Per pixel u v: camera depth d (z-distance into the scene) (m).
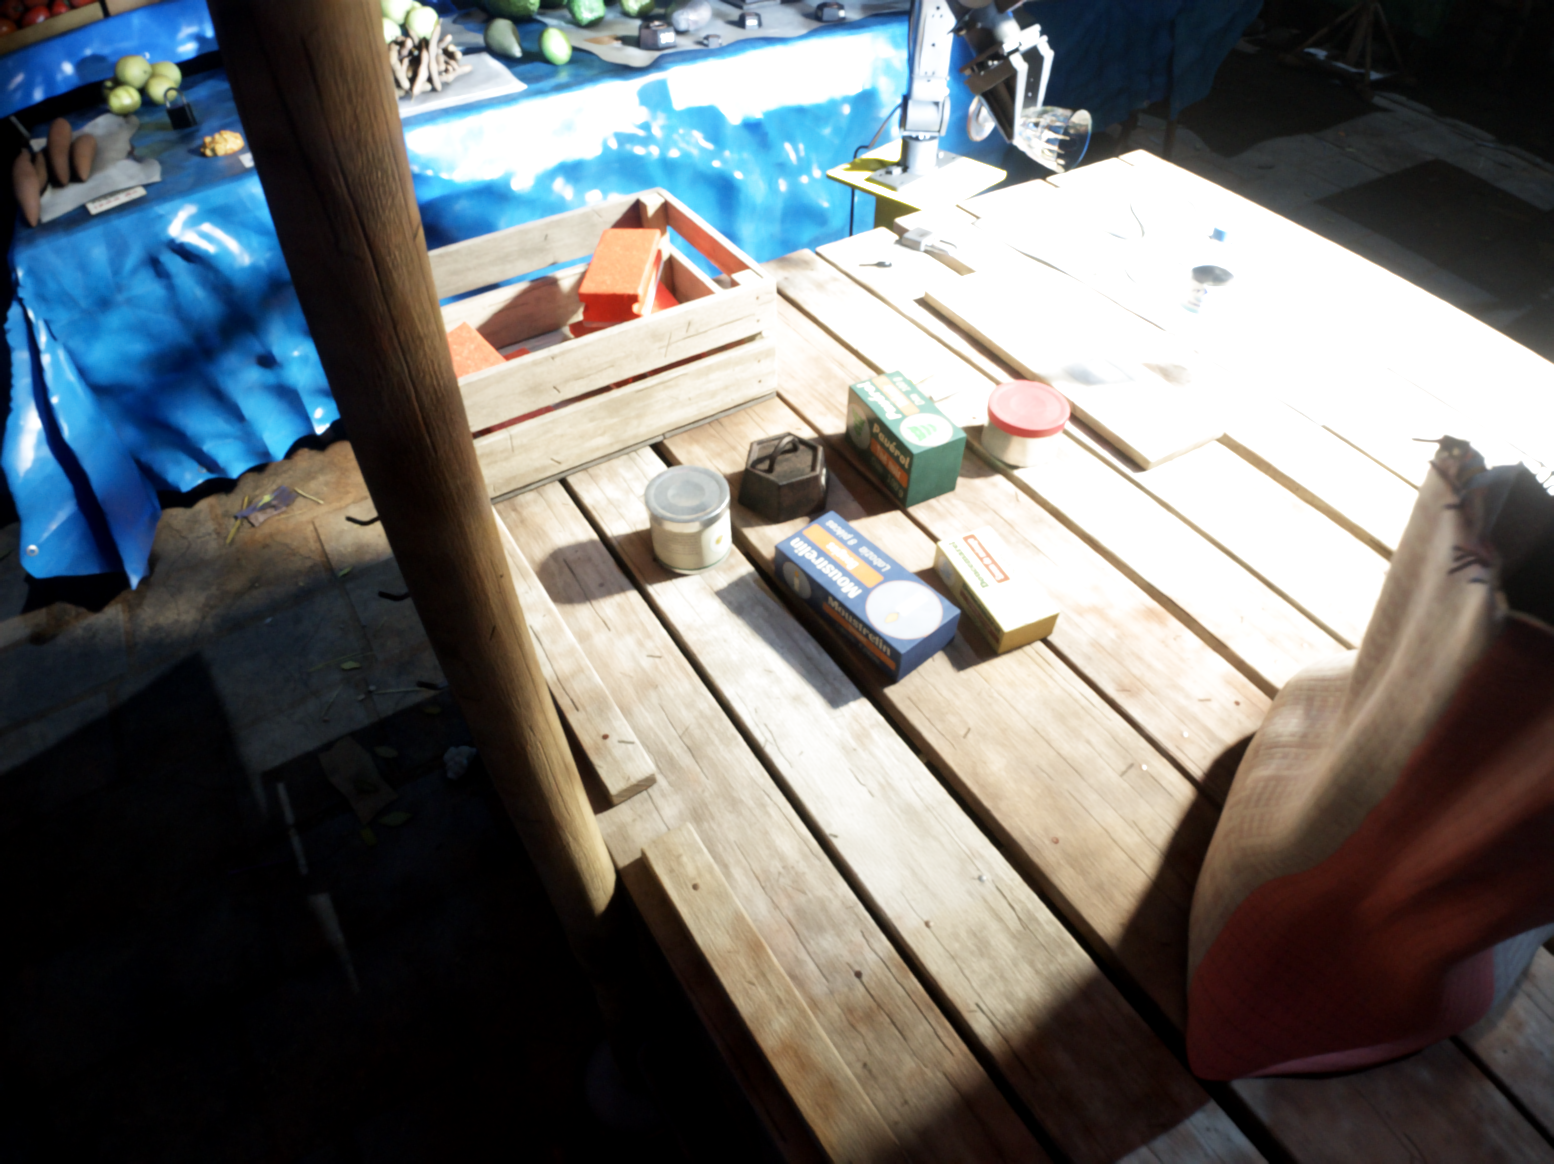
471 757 1.550
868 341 1.138
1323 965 0.551
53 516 1.623
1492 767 0.285
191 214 1.574
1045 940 0.619
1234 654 0.796
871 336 1.146
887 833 0.676
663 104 1.975
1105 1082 0.553
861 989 0.598
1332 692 0.629
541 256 1.058
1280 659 0.788
